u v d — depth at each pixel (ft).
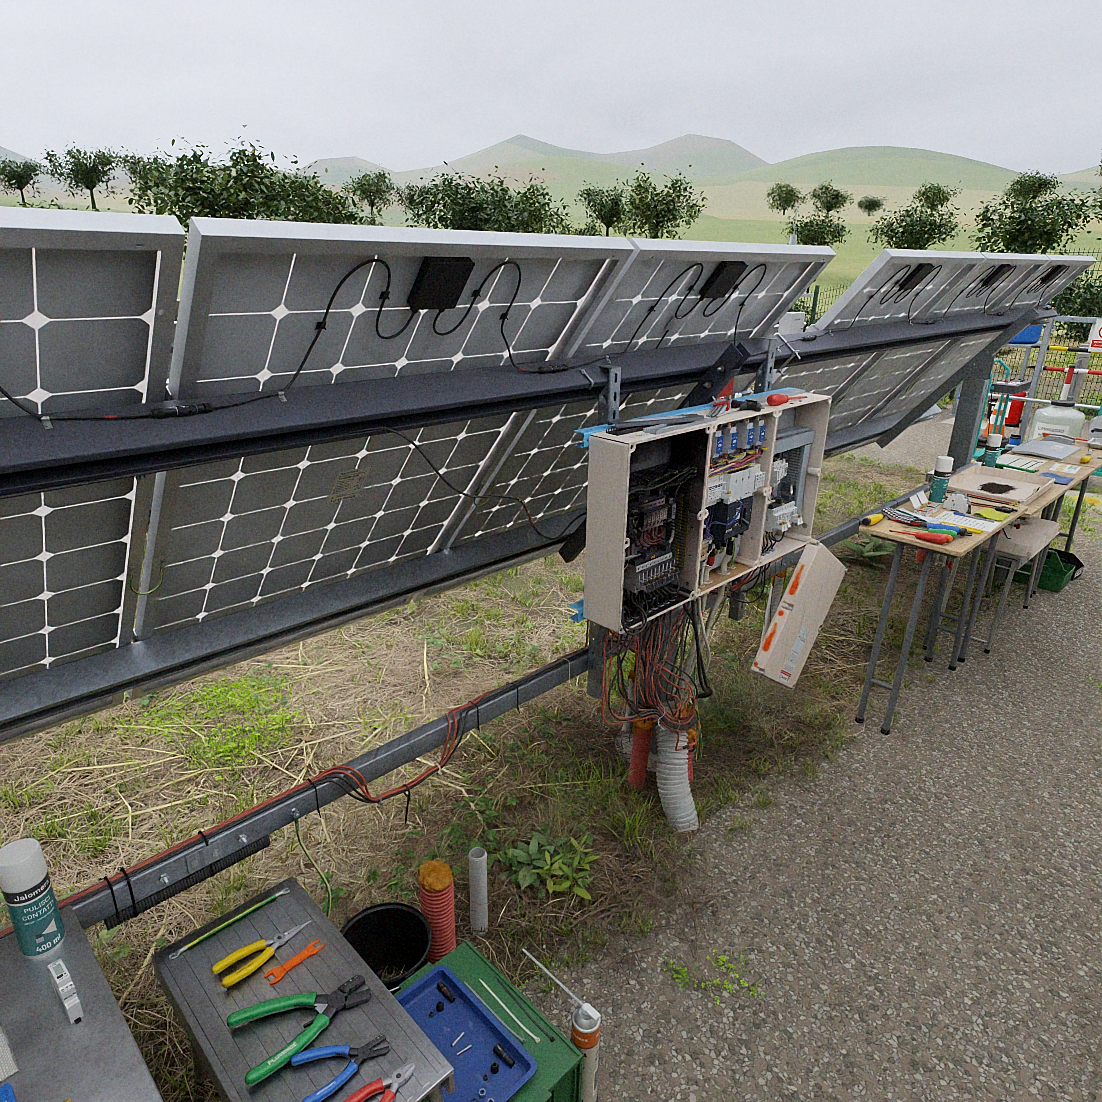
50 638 5.962
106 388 4.221
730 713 10.202
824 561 9.188
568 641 12.171
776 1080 5.879
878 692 11.169
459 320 5.478
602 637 7.602
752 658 11.706
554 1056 5.281
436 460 7.047
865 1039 6.201
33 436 3.861
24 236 3.170
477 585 14.302
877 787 9.151
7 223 3.114
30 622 5.642
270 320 4.471
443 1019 5.510
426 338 5.438
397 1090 4.186
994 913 7.423
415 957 6.532
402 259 4.655
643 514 6.861
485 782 8.992
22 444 3.809
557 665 7.474
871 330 10.409
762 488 7.972
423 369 5.732
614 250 5.607
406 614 13.334
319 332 4.727
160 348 4.034
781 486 9.026
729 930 7.167
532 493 9.083
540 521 9.637
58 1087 3.547
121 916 4.914
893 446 26.153
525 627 12.578
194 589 6.556
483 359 6.075
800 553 10.669
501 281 5.374
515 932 7.107
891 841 8.306
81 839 8.014
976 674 11.713
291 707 10.381
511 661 11.844
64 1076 3.593
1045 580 14.764
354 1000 4.636
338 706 10.543
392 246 4.346
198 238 3.647
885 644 12.433
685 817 8.376
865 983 6.676
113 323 3.900
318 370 5.076
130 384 4.291
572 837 8.172
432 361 5.711
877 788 9.134
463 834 7.923
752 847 8.178
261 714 10.235
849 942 7.070
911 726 10.353
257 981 4.792
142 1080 3.578
